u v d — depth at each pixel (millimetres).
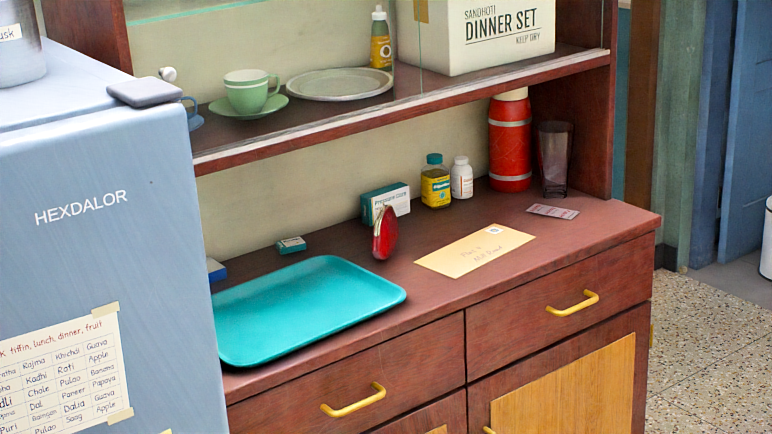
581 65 1951
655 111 3476
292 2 1868
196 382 1267
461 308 1764
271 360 1578
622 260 2004
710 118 3452
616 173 3927
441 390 1802
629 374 2123
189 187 1182
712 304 3432
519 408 1940
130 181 1136
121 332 1184
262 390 1555
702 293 3508
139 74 1732
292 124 1676
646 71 3408
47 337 1130
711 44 3350
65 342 1145
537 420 1983
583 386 2040
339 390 1657
